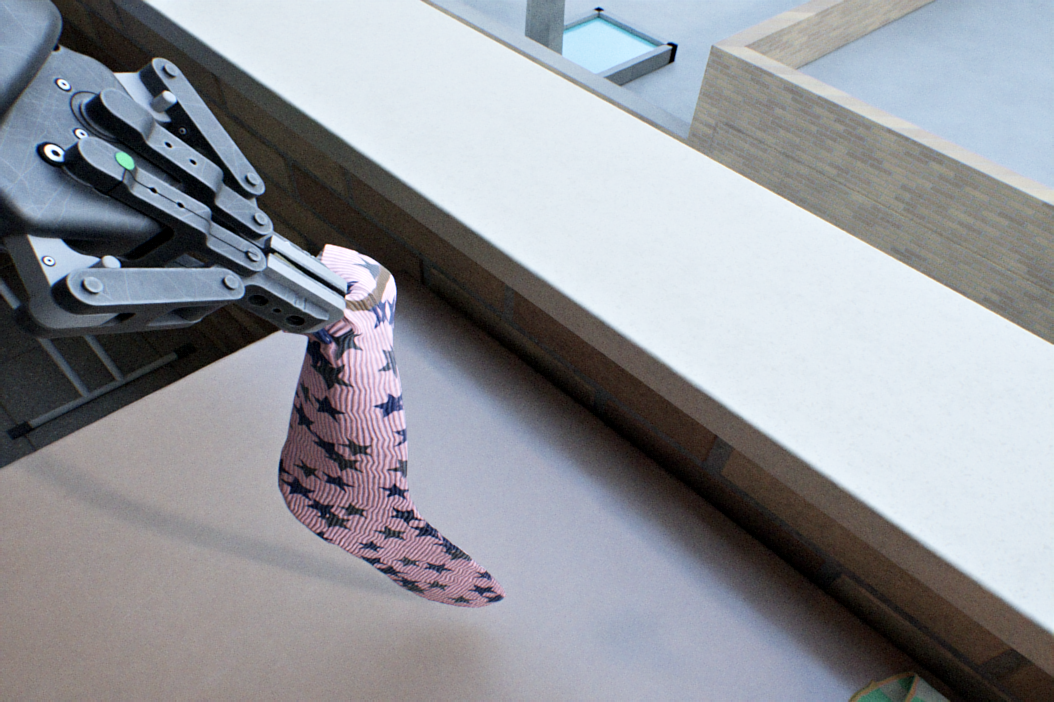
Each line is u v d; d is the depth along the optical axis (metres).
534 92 0.788
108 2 1.005
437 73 0.803
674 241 0.656
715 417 0.566
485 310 0.763
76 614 0.557
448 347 0.726
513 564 0.594
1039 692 0.518
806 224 0.676
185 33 0.843
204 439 0.653
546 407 0.687
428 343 0.728
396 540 0.465
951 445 0.536
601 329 0.605
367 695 0.531
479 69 0.811
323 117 0.748
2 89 0.204
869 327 0.603
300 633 0.555
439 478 0.638
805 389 0.562
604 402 0.708
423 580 0.510
